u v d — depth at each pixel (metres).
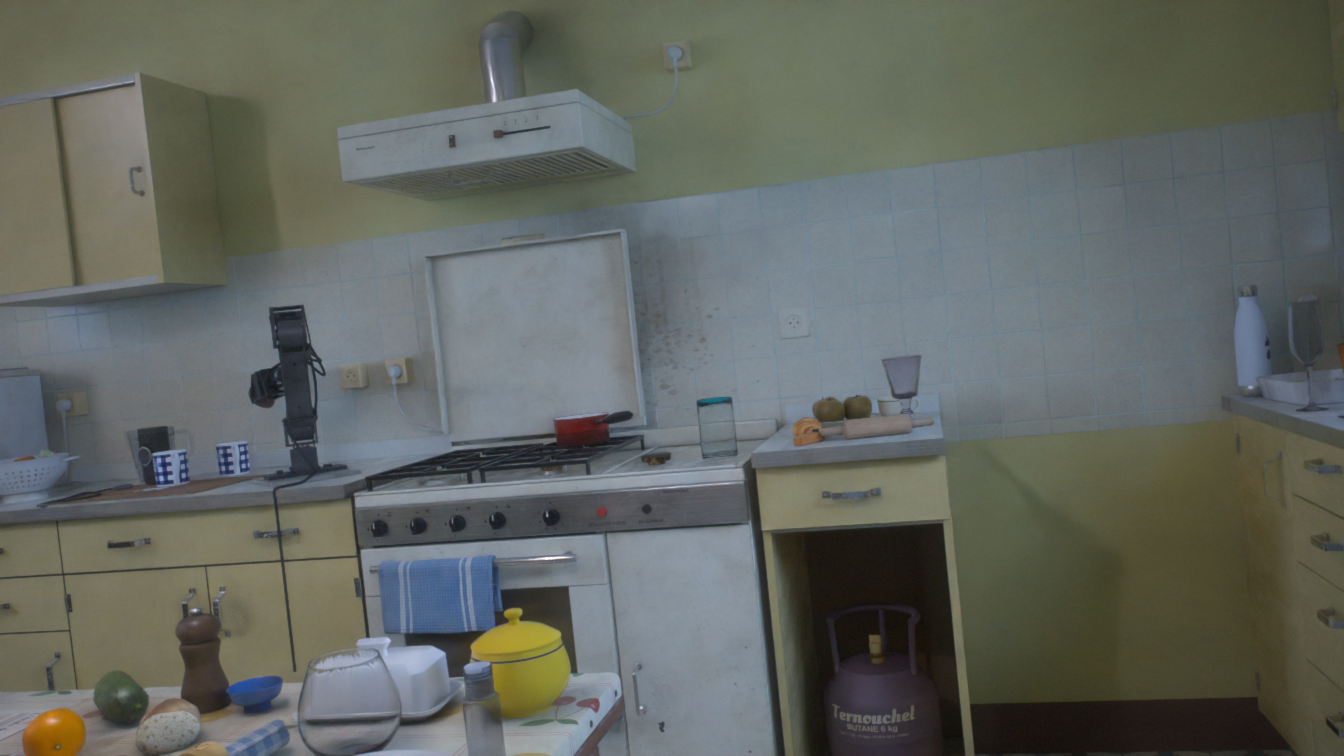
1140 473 2.687
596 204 2.958
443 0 3.024
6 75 3.350
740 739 2.346
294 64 3.134
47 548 2.715
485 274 2.958
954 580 2.251
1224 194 2.614
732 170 2.871
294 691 1.351
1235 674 2.663
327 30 3.106
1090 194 2.680
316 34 3.114
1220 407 2.640
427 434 3.103
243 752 1.076
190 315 3.252
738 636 2.335
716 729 2.357
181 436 3.280
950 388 2.778
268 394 2.942
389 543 2.486
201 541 2.617
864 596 2.845
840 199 2.814
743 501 2.299
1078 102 2.674
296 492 2.519
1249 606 2.648
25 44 3.329
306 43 3.122
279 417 3.204
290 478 2.660
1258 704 2.649
